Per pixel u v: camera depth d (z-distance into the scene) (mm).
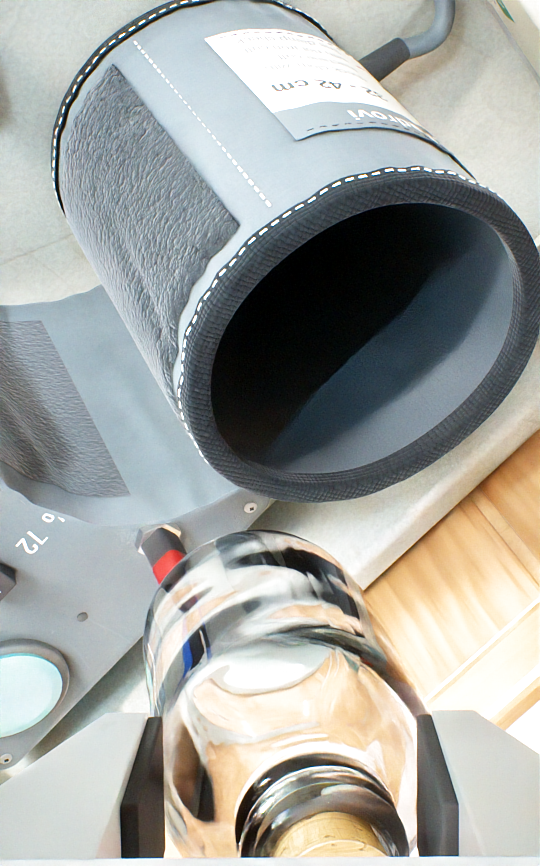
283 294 513
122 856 164
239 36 445
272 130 403
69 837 148
